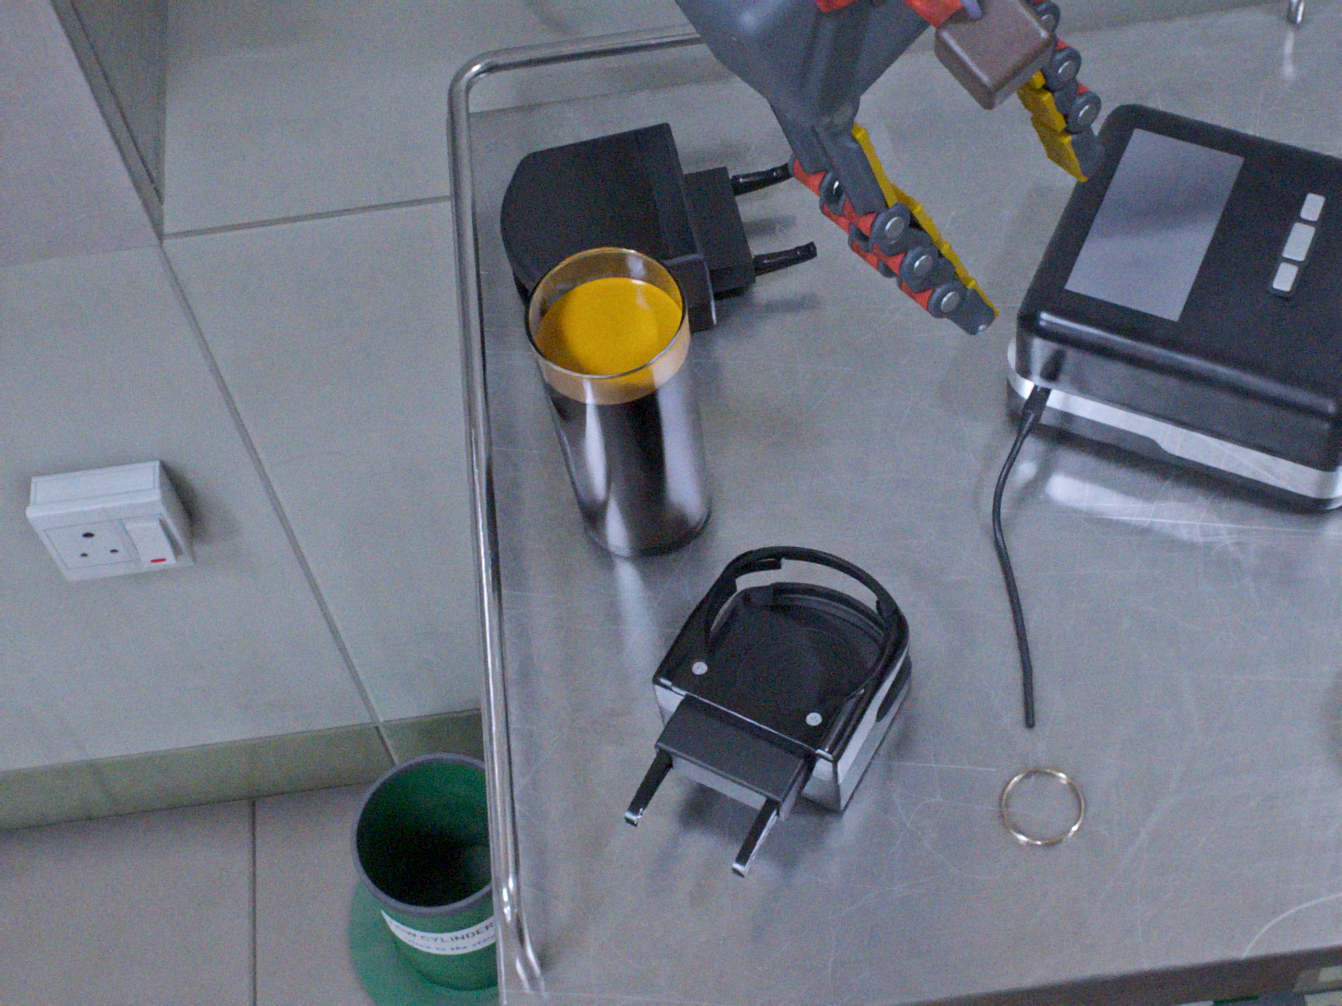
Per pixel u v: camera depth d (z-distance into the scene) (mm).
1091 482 1016
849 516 1018
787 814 919
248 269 1351
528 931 899
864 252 829
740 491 1029
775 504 1024
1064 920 918
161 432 1477
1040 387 1003
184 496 1539
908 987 909
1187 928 912
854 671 977
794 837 945
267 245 1335
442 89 1243
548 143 1138
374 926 1844
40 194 959
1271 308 962
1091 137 832
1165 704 960
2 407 1438
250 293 1370
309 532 1590
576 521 1029
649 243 1035
